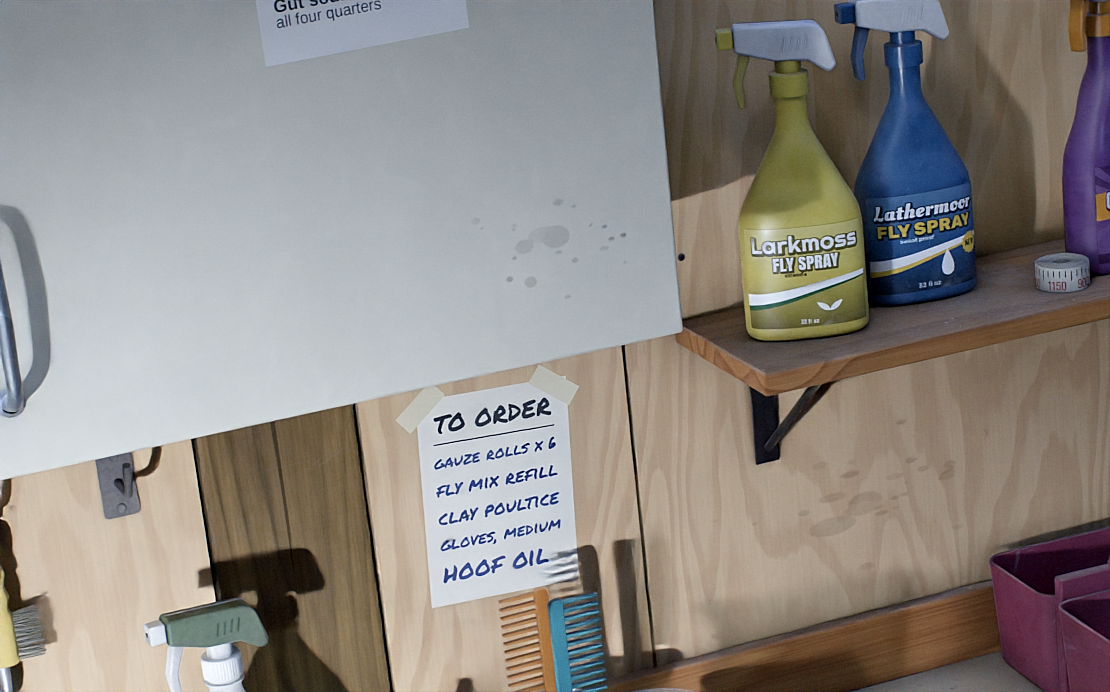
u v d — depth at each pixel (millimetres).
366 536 2242
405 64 1816
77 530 2146
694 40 2242
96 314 1778
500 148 1857
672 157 2261
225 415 1830
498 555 2293
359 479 2226
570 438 2291
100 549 2157
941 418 2428
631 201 1905
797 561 2408
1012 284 2299
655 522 2343
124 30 1738
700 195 2280
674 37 2234
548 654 2235
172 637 2073
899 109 2232
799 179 2169
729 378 2335
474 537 2280
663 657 2381
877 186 2238
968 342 2192
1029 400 2459
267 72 1781
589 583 2334
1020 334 2210
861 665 2441
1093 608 2346
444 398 2237
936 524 2455
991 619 2482
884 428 2408
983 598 2473
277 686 2245
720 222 2294
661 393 2314
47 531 2137
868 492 2418
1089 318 2231
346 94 1805
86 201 1757
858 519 2421
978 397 2437
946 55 2336
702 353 2247
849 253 2185
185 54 1757
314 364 1845
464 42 1828
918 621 2452
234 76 1773
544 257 1890
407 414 2227
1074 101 2397
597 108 1877
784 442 2372
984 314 2223
